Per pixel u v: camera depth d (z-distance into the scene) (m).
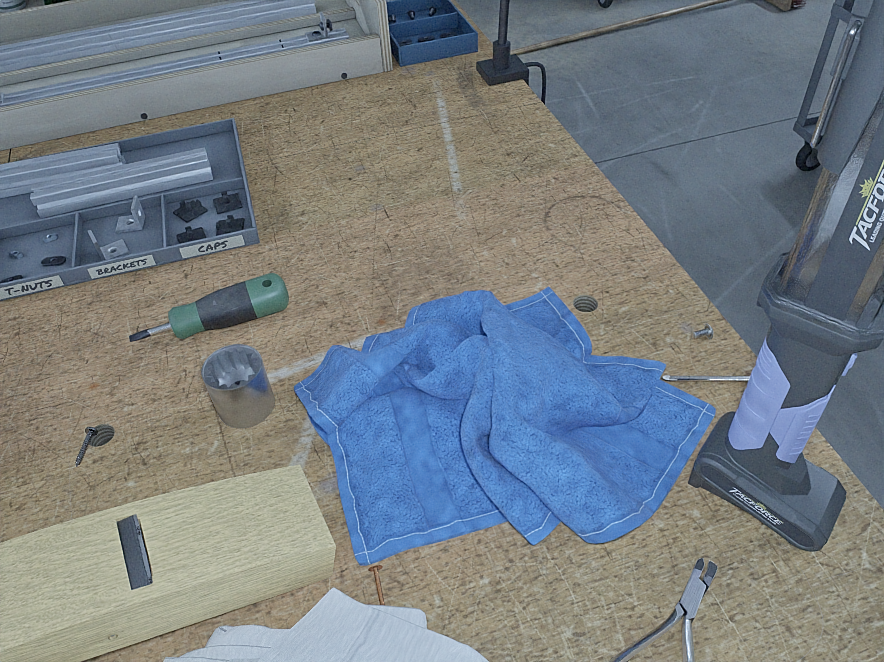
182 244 0.684
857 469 1.538
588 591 0.460
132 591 0.401
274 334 0.624
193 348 0.617
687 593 0.447
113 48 0.979
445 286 0.656
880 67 0.280
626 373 0.561
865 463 1.547
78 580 0.402
